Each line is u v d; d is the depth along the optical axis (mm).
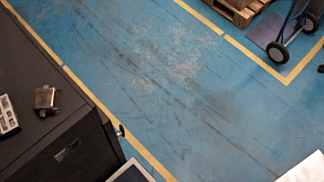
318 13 2358
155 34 2512
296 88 2256
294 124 2117
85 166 898
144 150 2043
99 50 2442
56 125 687
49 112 699
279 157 2004
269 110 2172
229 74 2321
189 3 2676
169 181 1942
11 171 635
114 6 2669
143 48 2445
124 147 2055
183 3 2676
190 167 1984
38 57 778
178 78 2308
